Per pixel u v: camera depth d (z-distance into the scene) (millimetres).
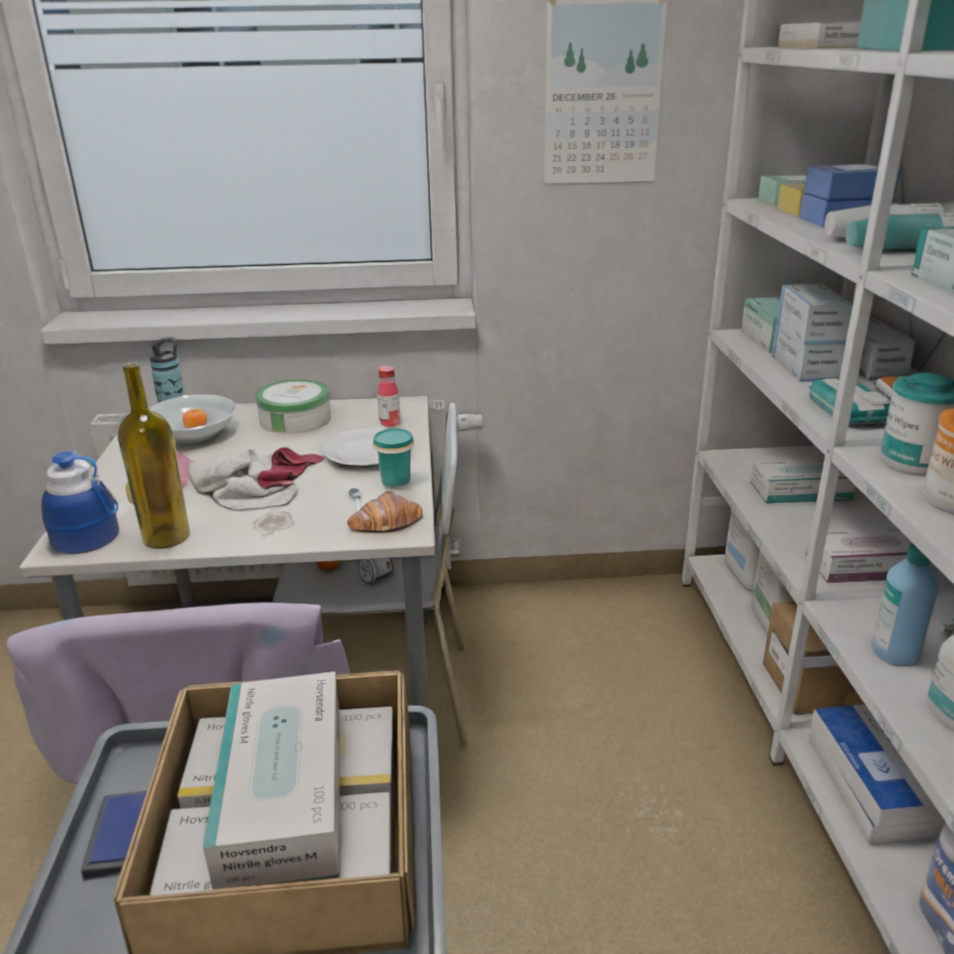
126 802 1039
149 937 829
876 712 1630
